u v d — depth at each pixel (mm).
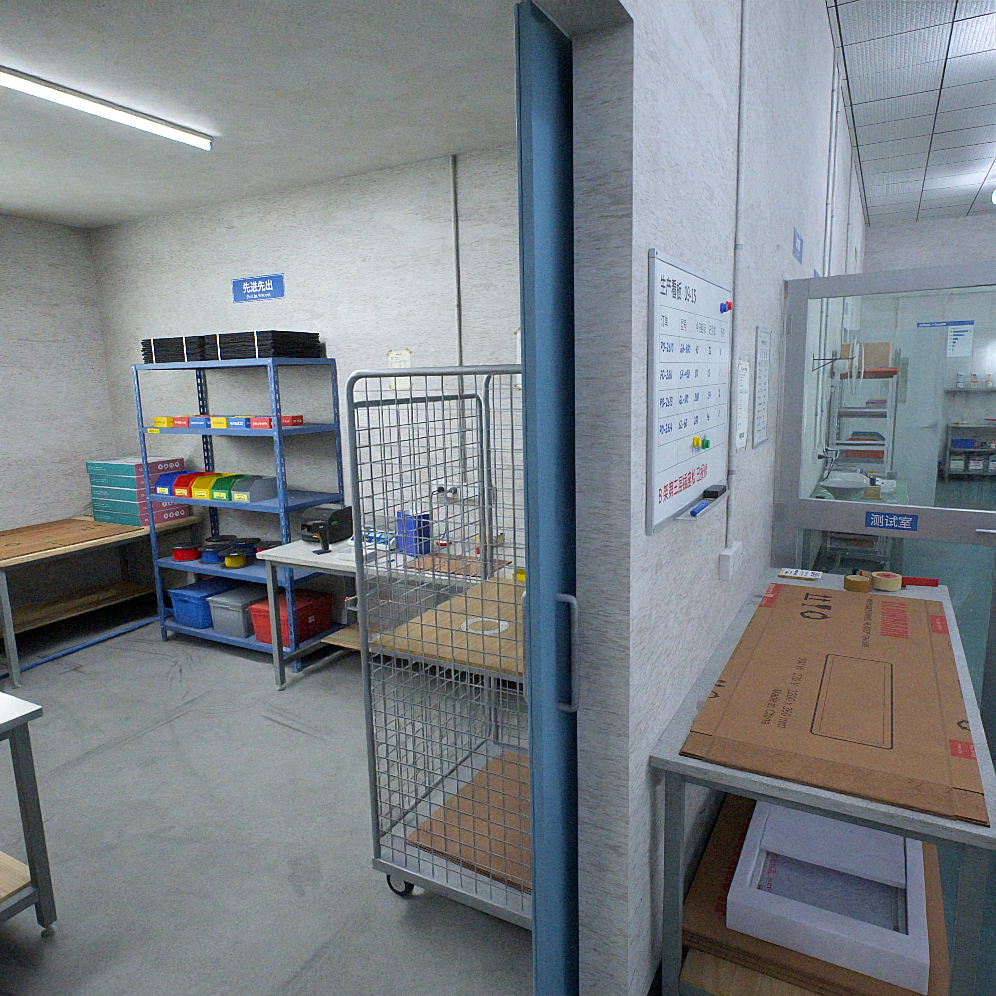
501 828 2314
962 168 7473
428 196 3755
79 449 5172
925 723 1757
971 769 1553
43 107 2887
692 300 1725
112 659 4384
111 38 2328
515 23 1274
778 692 1946
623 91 1308
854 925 1721
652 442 1494
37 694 3913
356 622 4385
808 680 2016
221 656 4386
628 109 1309
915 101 5534
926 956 1626
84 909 2295
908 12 4130
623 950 1615
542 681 1478
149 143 3351
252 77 2655
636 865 1629
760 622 2487
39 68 2533
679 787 1677
